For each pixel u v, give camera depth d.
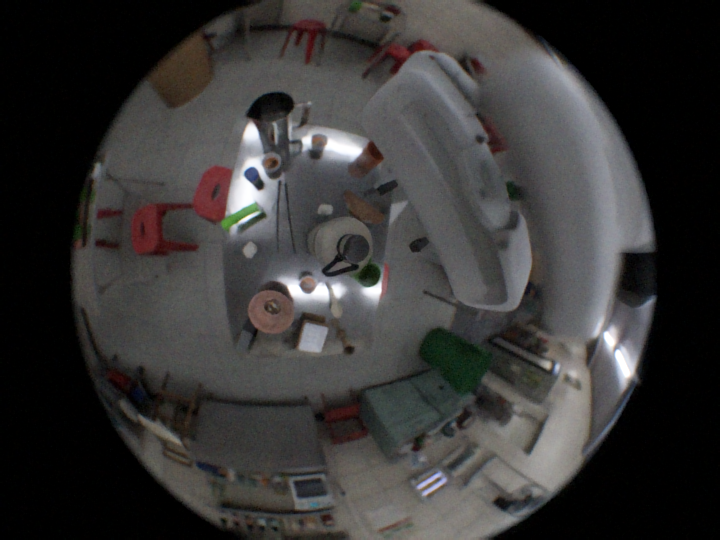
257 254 0.482
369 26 0.536
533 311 3.904
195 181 0.768
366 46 0.883
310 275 0.566
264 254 0.491
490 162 0.077
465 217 0.100
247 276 0.479
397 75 0.058
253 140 0.388
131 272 0.552
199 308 0.954
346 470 0.918
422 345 1.963
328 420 1.369
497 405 3.514
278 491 0.507
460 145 0.068
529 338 2.756
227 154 0.833
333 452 1.121
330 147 0.498
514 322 3.898
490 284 0.111
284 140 0.380
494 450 0.893
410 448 1.053
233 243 0.442
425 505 0.458
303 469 0.655
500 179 0.082
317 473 0.715
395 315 1.715
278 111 0.318
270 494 0.442
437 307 1.971
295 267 0.540
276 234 0.495
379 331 1.676
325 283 0.592
